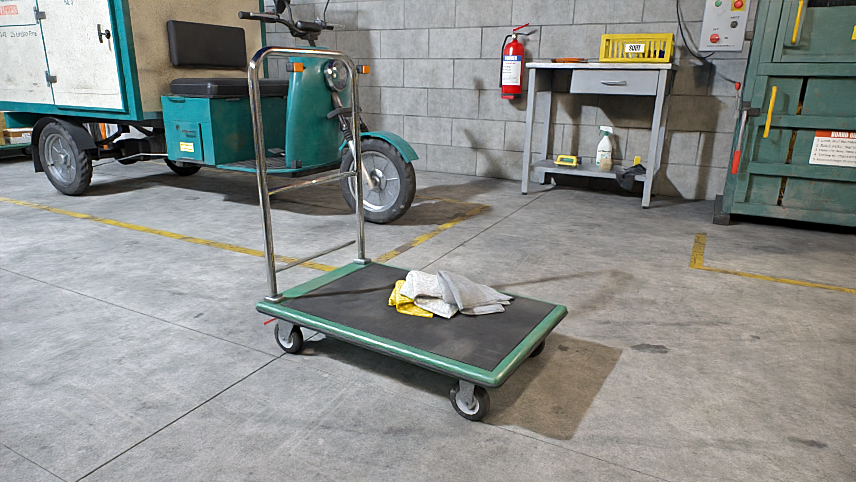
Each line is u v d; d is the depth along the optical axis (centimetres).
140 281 210.1
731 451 119.3
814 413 133.5
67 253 240.7
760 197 297.0
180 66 311.8
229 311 185.1
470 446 119.6
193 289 203.2
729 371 152.1
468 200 356.1
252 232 276.9
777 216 292.2
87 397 135.2
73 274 216.2
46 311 182.8
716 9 286.4
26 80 332.3
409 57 444.0
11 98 344.9
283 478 109.2
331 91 287.9
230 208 325.0
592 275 224.4
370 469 112.1
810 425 128.8
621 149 385.3
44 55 317.6
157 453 115.8
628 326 178.7
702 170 364.7
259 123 139.7
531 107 357.7
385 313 146.4
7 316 178.6
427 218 309.6
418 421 127.9
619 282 217.2
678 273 228.4
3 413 128.4
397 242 264.3
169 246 252.7
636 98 372.6
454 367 121.0
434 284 149.9
